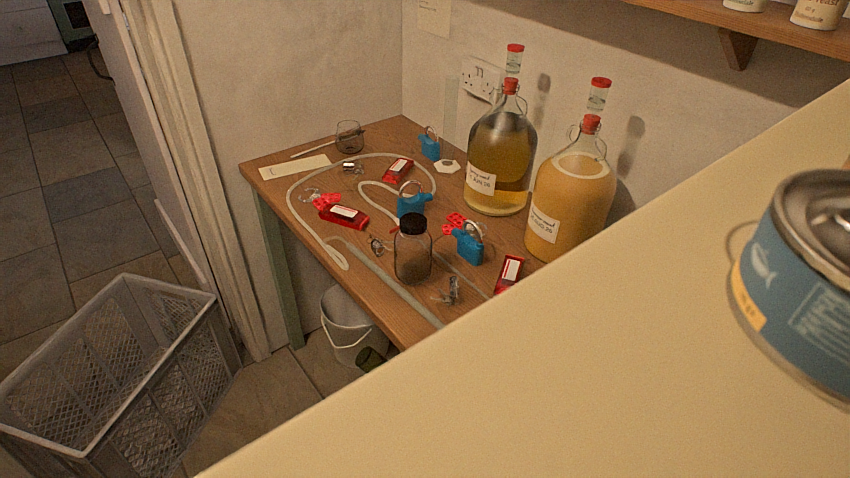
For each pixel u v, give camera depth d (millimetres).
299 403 1739
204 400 1733
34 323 1978
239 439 1624
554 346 156
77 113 3532
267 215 1494
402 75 1605
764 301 153
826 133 289
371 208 1238
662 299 174
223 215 1438
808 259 136
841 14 590
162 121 1314
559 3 1037
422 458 126
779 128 292
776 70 768
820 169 172
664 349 156
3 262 2259
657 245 198
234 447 1601
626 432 133
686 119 917
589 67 1040
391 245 1126
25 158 3012
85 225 2498
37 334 1934
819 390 142
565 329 162
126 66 1352
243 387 1782
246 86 1296
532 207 1058
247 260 1604
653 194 1038
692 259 192
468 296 1005
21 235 2419
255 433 1643
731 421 136
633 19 923
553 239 1034
